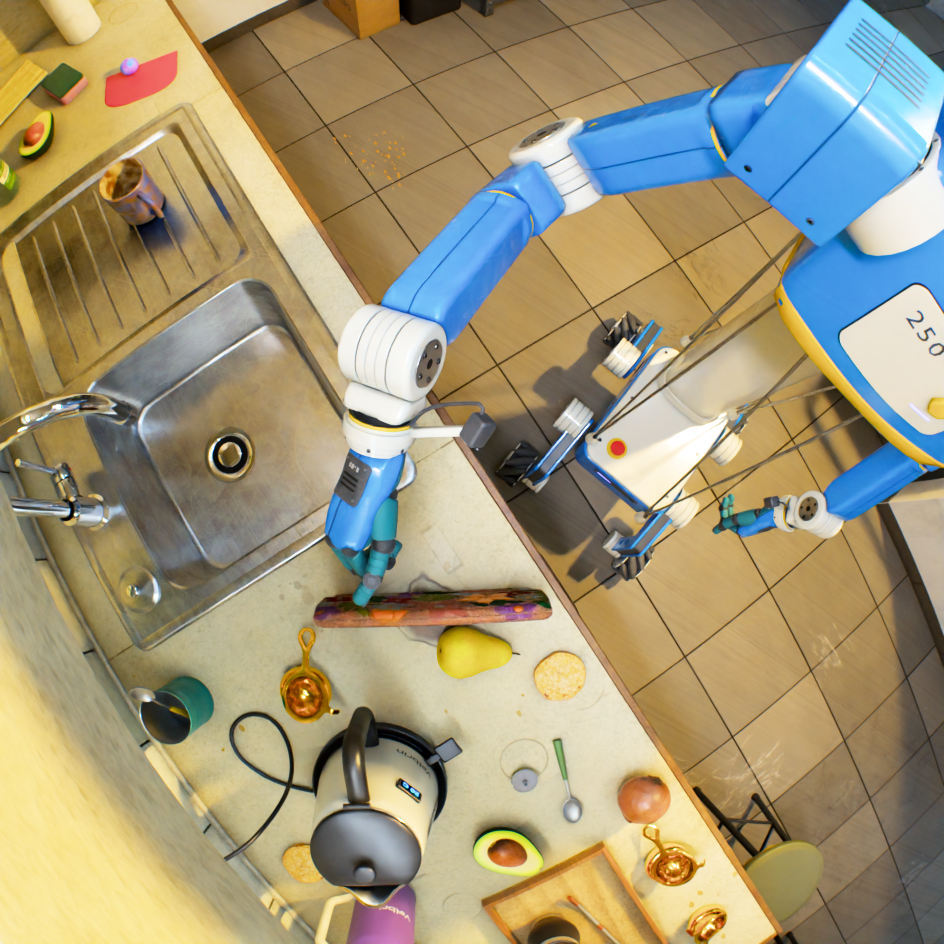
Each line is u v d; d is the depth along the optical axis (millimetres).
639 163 534
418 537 808
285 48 1864
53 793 188
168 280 834
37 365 807
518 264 1799
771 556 1739
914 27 2115
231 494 959
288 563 796
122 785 236
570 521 1723
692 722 1674
